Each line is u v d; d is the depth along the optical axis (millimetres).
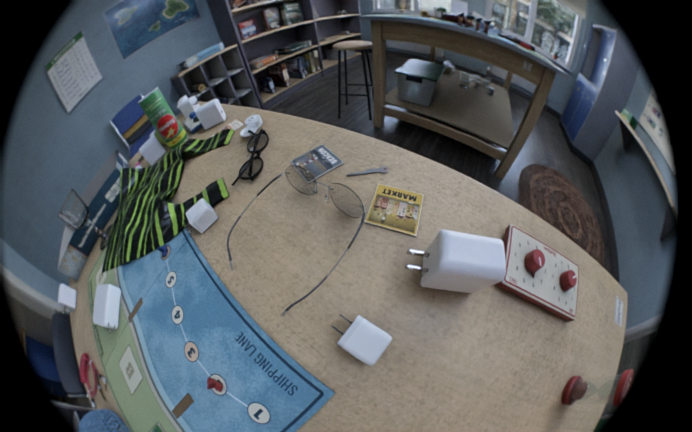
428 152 1338
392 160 283
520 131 801
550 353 103
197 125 443
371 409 124
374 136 1494
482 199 228
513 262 162
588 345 76
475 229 207
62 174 544
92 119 677
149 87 1044
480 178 1160
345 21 2327
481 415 94
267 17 1385
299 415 124
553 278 138
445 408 111
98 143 828
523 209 209
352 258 211
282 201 265
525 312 142
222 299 196
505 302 155
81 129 607
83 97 489
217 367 152
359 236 224
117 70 670
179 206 283
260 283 206
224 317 184
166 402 115
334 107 1833
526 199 1011
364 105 1797
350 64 2681
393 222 225
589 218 793
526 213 205
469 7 1397
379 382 139
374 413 122
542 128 1471
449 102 1334
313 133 343
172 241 250
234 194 286
